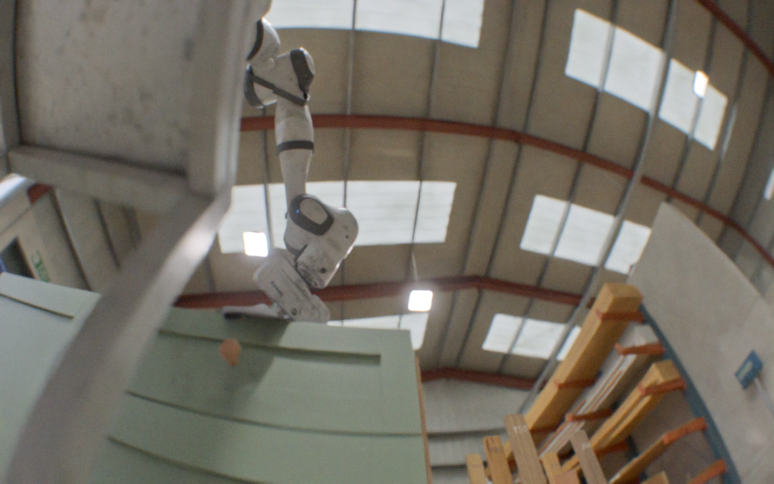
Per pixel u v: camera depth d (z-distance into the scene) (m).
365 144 4.326
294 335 0.478
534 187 5.006
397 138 4.381
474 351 7.235
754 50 2.078
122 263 3.729
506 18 3.632
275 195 4.467
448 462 5.689
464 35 3.718
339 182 4.550
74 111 0.236
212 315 0.485
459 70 3.989
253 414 0.365
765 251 2.942
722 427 1.261
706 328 1.646
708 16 2.419
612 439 2.205
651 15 2.937
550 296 5.623
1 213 1.462
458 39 3.767
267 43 0.640
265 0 0.451
